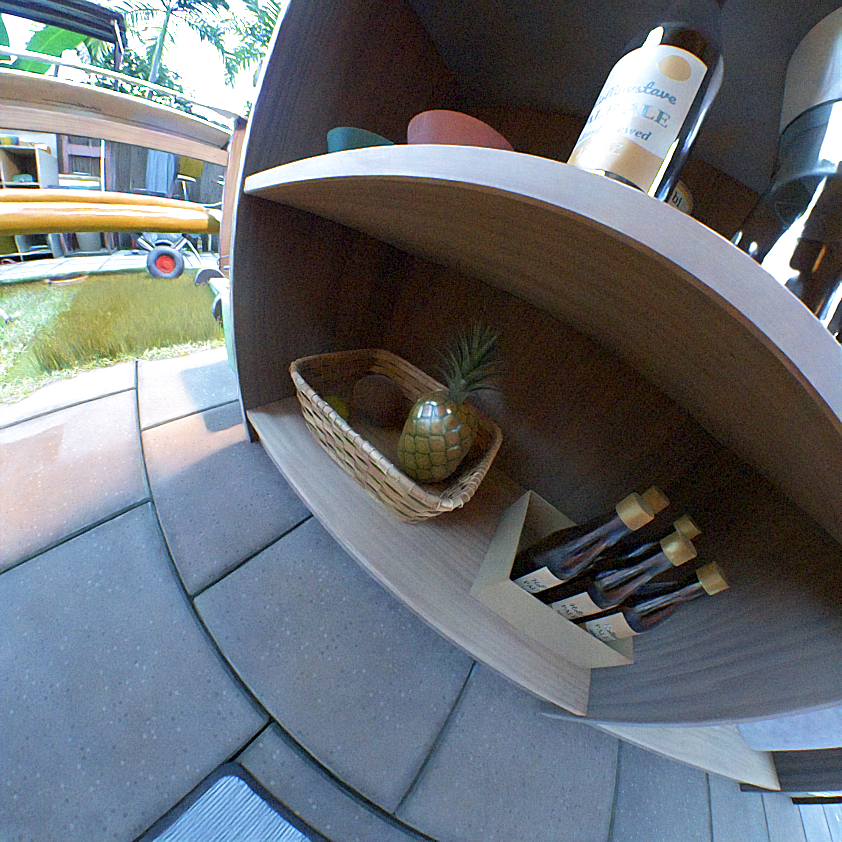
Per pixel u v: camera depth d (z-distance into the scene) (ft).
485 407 1.590
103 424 0.798
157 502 0.755
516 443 1.539
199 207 2.535
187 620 0.497
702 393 0.378
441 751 0.425
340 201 0.471
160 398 1.194
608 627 0.566
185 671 0.357
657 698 0.289
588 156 0.181
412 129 0.332
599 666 0.545
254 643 0.568
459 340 1.527
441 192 0.255
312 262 0.966
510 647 0.669
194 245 6.050
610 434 1.139
